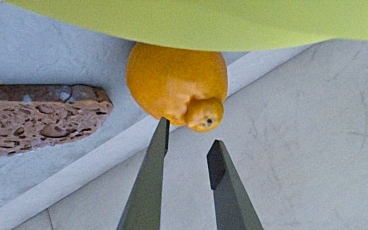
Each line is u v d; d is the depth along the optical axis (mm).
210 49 68
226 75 238
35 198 354
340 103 326
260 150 335
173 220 342
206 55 220
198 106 216
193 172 348
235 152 342
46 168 316
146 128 337
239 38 57
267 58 330
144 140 355
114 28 53
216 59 227
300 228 308
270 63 340
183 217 340
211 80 221
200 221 334
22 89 221
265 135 338
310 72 341
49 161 309
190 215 338
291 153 327
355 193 303
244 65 322
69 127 259
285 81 346
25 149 255
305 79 341
